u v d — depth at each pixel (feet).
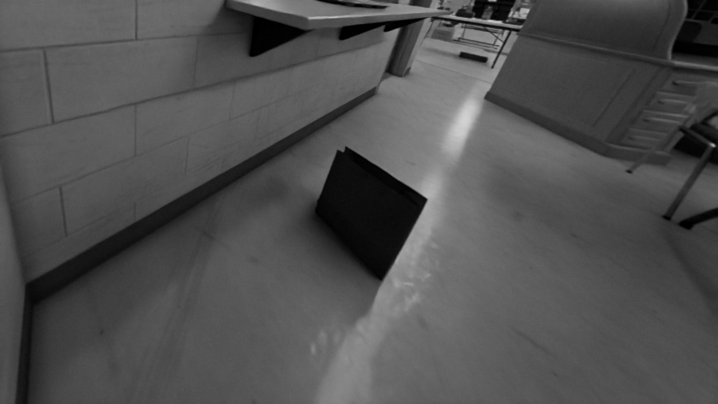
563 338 2.214
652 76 4.754
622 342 2.231
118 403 1.642
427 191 3.734
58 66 1.613
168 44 2.100
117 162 2.158
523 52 6.836
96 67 1.773
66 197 1.954
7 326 1.432
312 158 4.180
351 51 4.878
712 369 2.118
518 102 6.813
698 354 2.205
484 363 2.007
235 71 2.786
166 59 2.137
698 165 3.582
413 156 4.520
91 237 2.242
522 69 6.807
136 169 2.322
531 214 3.520
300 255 2.661
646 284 2.747
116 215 2.348
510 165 4.563
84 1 1.588
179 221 2.884
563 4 6.135
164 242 2.644
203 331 2.016
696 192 4.372
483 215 3.416
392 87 7.780
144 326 2.008
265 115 3.535
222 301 2.215
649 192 4.241
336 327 2.126
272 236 2.828
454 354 2.040
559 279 2.701
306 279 2.449
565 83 5.925
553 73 6.162
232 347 1.946
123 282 2.273
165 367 1.812
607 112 5.242
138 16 1.851
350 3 3.069
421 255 2.796
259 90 3.226
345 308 2.259
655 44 4.758
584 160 4.973
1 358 1.290
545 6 6.480
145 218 2.607
